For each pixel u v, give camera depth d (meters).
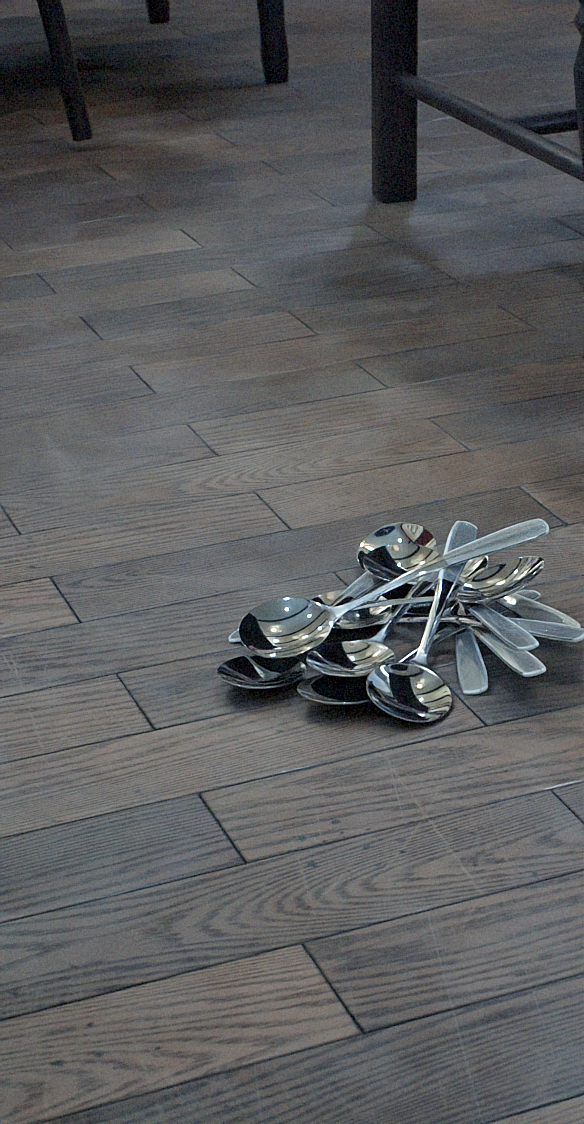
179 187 2.251
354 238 2.043
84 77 2.797
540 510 1.424
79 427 1.607
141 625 1.291
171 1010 0.937
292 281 1.925
